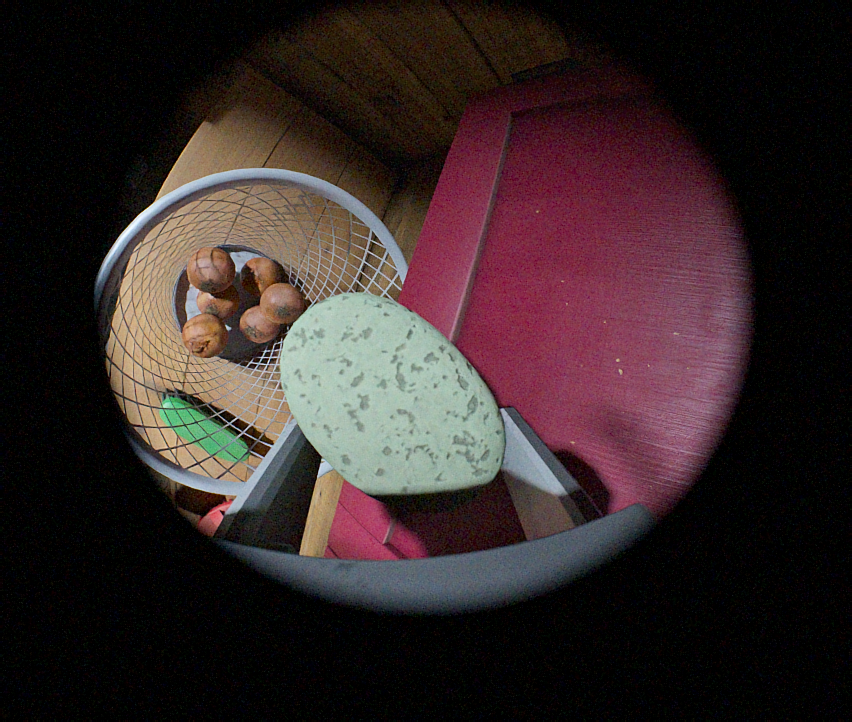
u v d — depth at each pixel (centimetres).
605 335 10.5
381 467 6.8
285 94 40.2
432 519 12.4
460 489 6.8
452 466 6.9
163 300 32.1
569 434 10.1
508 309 14.0
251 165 39.7
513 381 12.6
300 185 17.6
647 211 10.4
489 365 13.7
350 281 61.0
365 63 37.1
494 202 16.8
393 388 7.4
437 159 60.2
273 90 38.1
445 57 33.2
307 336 7.6
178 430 29.8
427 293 17.2
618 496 7.7
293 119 43.2
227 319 41.1
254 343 45.5
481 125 19.2
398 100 45.9
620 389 9.4
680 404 7.5
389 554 12.3
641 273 10.1
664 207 9.8
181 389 34.9
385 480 6.7
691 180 9.0
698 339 7.7
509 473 7.7
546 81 16.1
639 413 8.5
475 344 14.6
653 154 10.5
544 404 11.3
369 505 14.6
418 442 7.0
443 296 16.3
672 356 8.3
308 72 40.1
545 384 11.6
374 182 61.5
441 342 8.1
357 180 57.8
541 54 27.8
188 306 35.5
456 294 15.7
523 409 11.8
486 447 7.2
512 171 16.6
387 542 13.3
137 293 28.5
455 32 27.9
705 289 8.0
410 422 7.2
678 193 9.4
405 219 59.9
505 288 14.5
